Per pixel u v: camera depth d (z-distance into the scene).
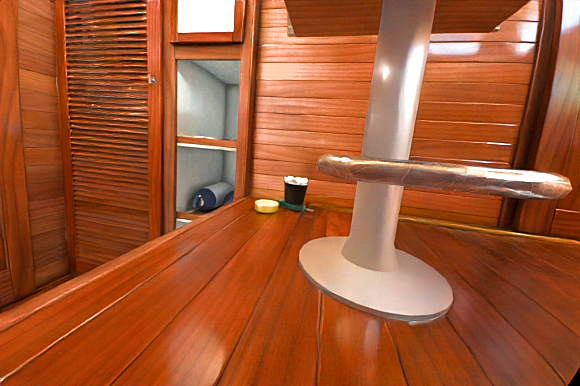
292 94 0.871
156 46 0.896
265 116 0.906
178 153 1.029
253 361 0.227
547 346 0.271
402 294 0.336
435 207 0.810
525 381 0.223
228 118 1.416
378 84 0.367
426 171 0.178
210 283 0.345
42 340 0.228
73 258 1.154
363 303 0.315
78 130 1.049
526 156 0.720
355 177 0.194
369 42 0.789
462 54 0.733
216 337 0.251
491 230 0.726
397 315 0.302
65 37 0.991
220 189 1.188
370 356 0.244
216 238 0.508
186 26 0.862
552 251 0.606
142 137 0.971
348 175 0.198
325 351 0.245
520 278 0.443
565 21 0.618
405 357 0.246
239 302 0.309
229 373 0.213
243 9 0.798
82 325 0.252
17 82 0.952
